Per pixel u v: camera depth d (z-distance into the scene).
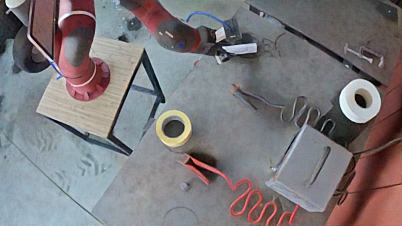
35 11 0.762
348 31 1.169
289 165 0.873
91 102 1.245
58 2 2.267
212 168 1.009
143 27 2.136
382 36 1.159
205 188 1.011
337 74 1.112
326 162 0.869
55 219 1.758
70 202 1.789
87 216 1.761
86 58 1.020
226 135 1.061
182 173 1.029
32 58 1.855
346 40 1.156
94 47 1.324
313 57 1.137
